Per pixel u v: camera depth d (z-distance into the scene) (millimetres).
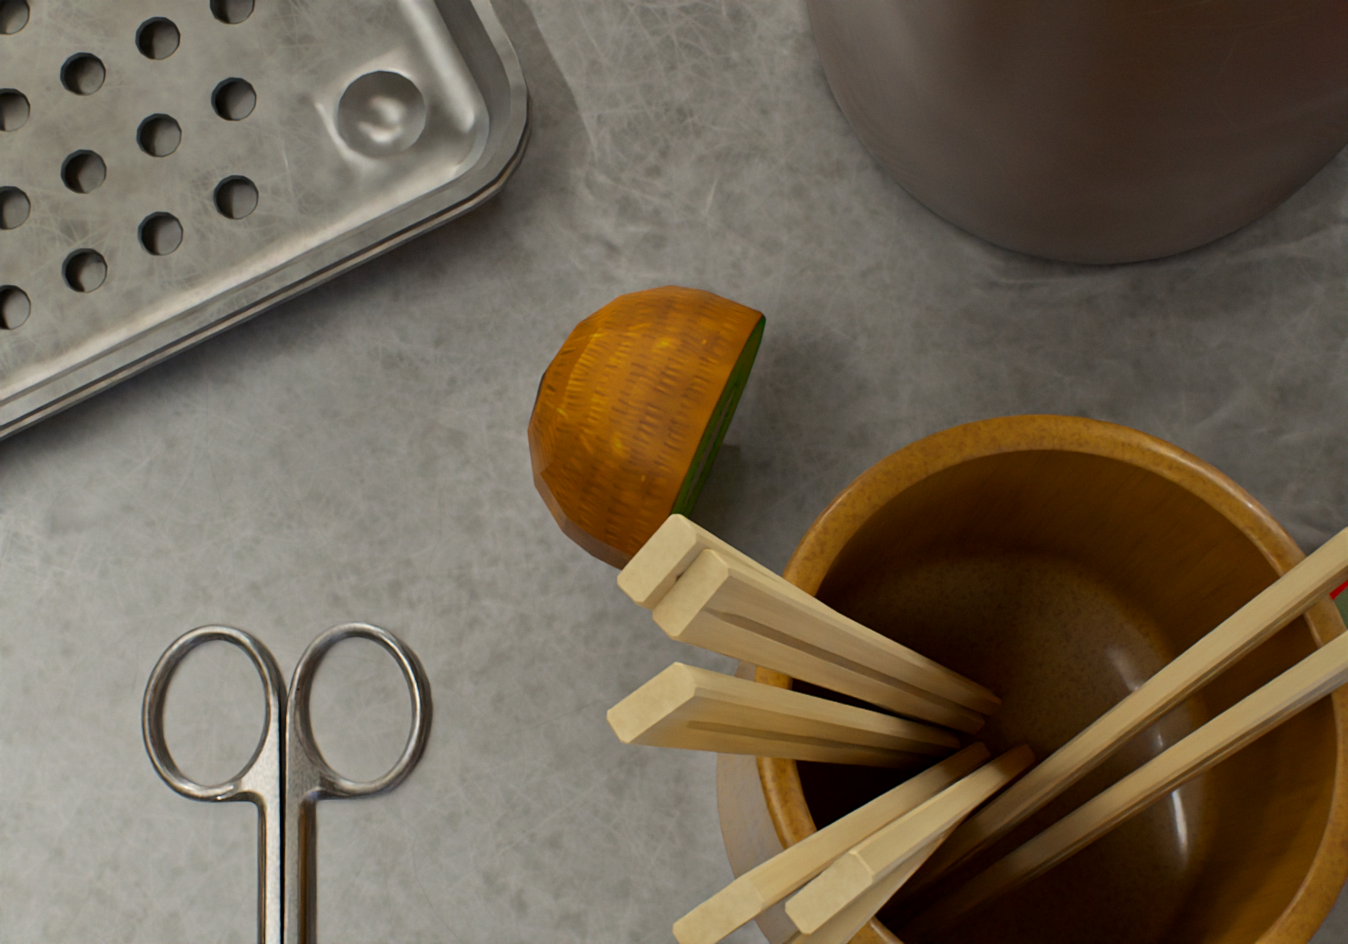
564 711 563
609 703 564
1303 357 579
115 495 570
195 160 577
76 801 558
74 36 581
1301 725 462
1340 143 538
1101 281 582
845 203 584
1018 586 535
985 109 506
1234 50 448
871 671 438
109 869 556
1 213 581
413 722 559
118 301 571
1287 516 573
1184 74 460
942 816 398
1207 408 577
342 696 563
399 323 578
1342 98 488
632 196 584
